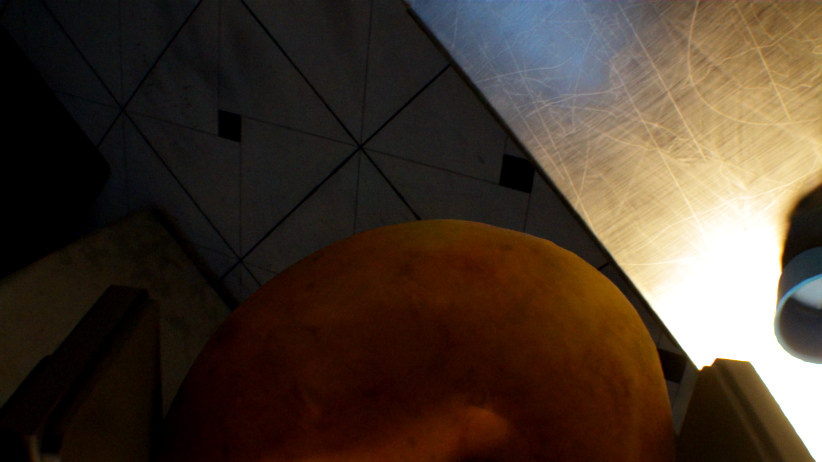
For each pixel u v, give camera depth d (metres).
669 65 0.375
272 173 1.645
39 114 1.804
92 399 0.091
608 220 0.419
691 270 0.409
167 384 1.572
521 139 0.424
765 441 0.098
